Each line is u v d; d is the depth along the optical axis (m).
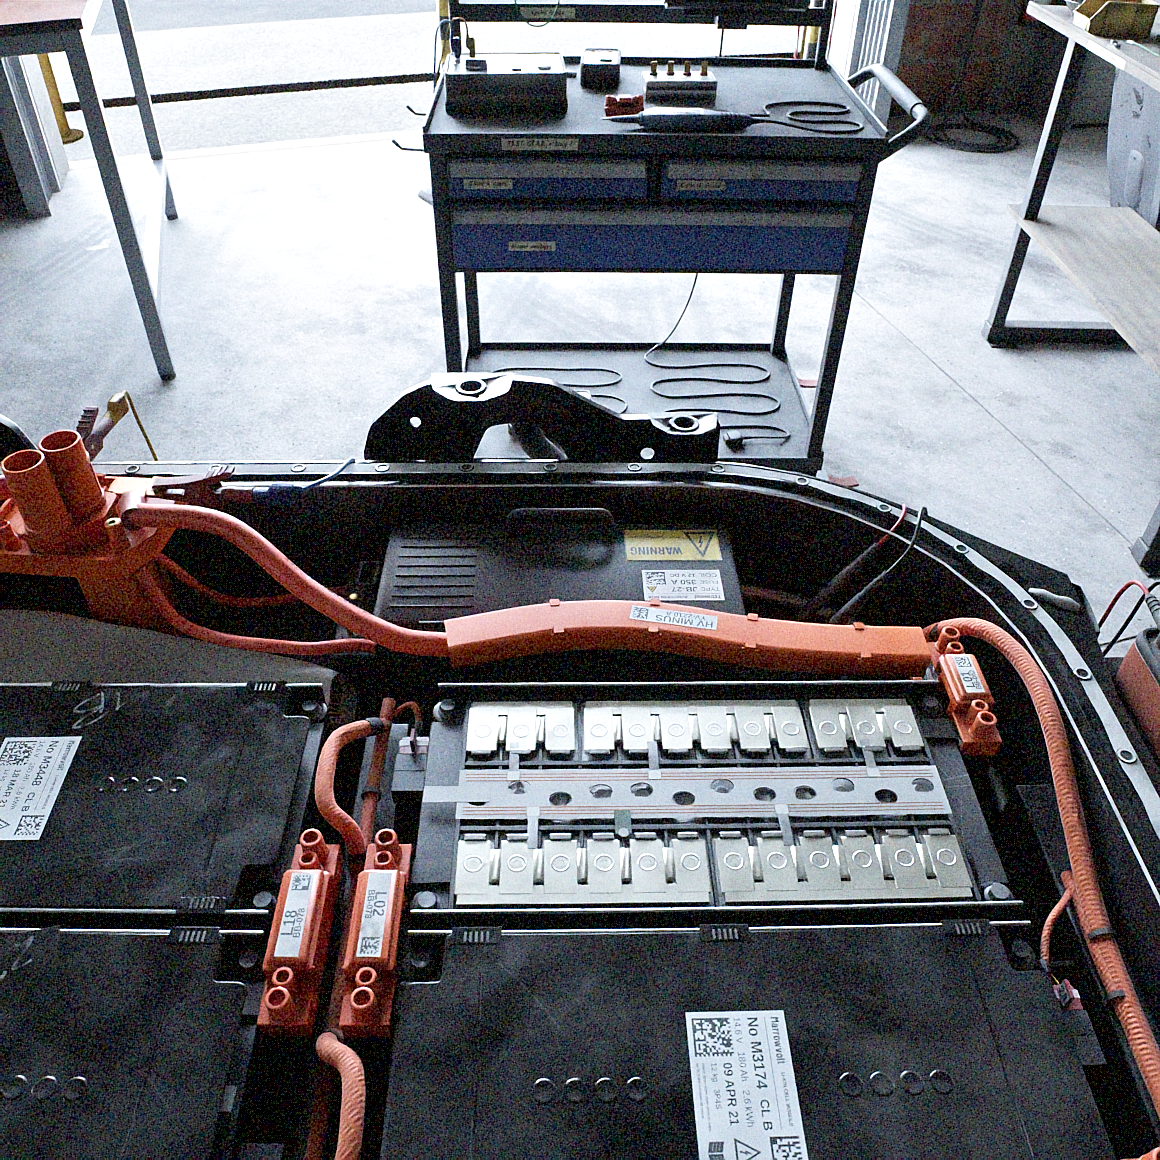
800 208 1.736
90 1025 0.482
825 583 0.852
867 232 3.532
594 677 0.782
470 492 0.827
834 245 1.783
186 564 0.874
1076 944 0.577
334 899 0.558
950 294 3.154
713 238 1.771
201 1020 0.485
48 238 3.440
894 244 3.454
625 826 0.586
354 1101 0.452
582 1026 0.487
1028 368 2.794
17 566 0.730
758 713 0.654
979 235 3.535
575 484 0.827
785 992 0.501
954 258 3.373
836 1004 0.496
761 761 0.625
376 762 0.646
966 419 2.580
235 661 0.800
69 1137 0.442
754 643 0.682
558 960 0.513
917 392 2.681
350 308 3.022
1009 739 0.718
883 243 3.459
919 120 1.692
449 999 0.496
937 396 2.667
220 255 3.322
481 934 0.523
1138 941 0.554
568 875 0.561
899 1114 0.455
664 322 2.971
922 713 0.664
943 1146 0.444
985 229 3.580
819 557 0.839
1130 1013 0.527
